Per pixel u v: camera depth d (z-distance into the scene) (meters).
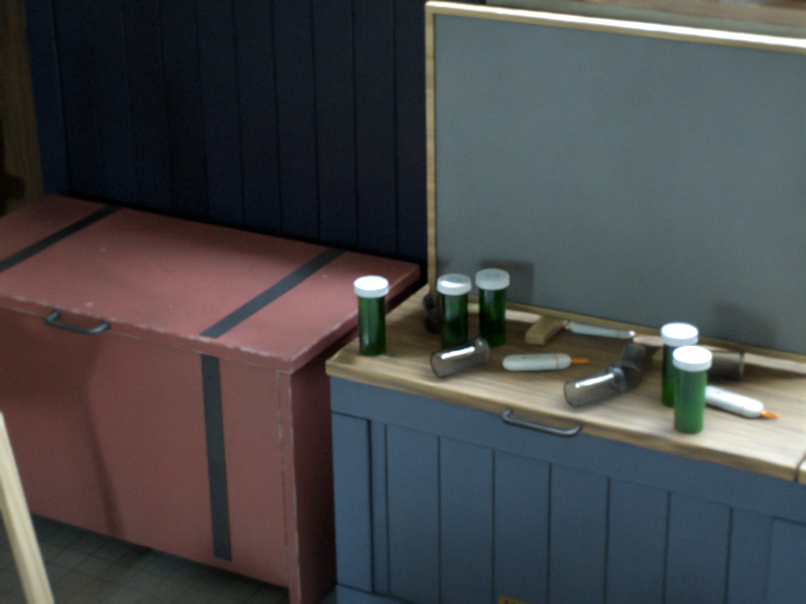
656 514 2.357
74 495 2.876
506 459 2.443
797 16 2.431
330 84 2.855
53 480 2.887
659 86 2.380
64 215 3.078
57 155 3.186
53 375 2.798
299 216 2.982
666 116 2.391
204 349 2.609
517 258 2.578
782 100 2.310
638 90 2.395
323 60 2.844
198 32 2.943
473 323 2.615
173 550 2.812
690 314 2.486
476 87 2.504
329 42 2.826
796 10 2.430
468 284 2.488
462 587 2.564
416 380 2.447
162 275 2.826
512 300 2.608
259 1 2.862
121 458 2.793
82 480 2.854
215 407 2.654
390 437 2.527
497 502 2.477
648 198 2.448
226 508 2.720
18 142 3.255
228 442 2.670
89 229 3.015
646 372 2.457
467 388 2.421
